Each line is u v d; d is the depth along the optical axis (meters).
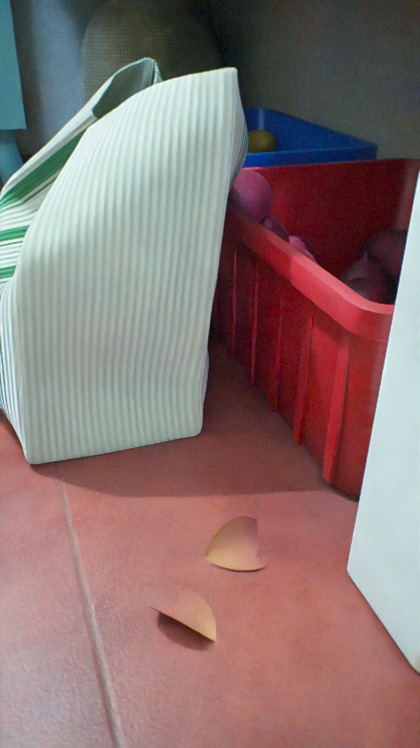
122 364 0.485
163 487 0.468
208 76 0.429
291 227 0.725
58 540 0.421
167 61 1.137
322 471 0.470
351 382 0.413
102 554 0.411
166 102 0.436
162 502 0.454
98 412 0.494
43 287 0.436
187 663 0.343
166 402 0.510
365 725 0.315
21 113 1.087
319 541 0.423
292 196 0.708
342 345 0.412
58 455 0.487
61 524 0.434
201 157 0.433
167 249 0.443
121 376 0.492
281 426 0.539
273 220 0.657
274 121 1.059
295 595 0.384
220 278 0.627
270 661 0.345
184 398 0.511
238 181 0.606
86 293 0.442
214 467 0.490
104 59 1.126
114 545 0.418
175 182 0.432
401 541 0.329
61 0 1.364
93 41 1.136
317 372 0.458
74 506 0.449
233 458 0.500
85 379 0.483
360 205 0.743
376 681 0.336
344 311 0.385
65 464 0.490
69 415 0.485
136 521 0.437
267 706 0.323
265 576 0.397
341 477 0.459
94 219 0.430
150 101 0.443
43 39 1.389
